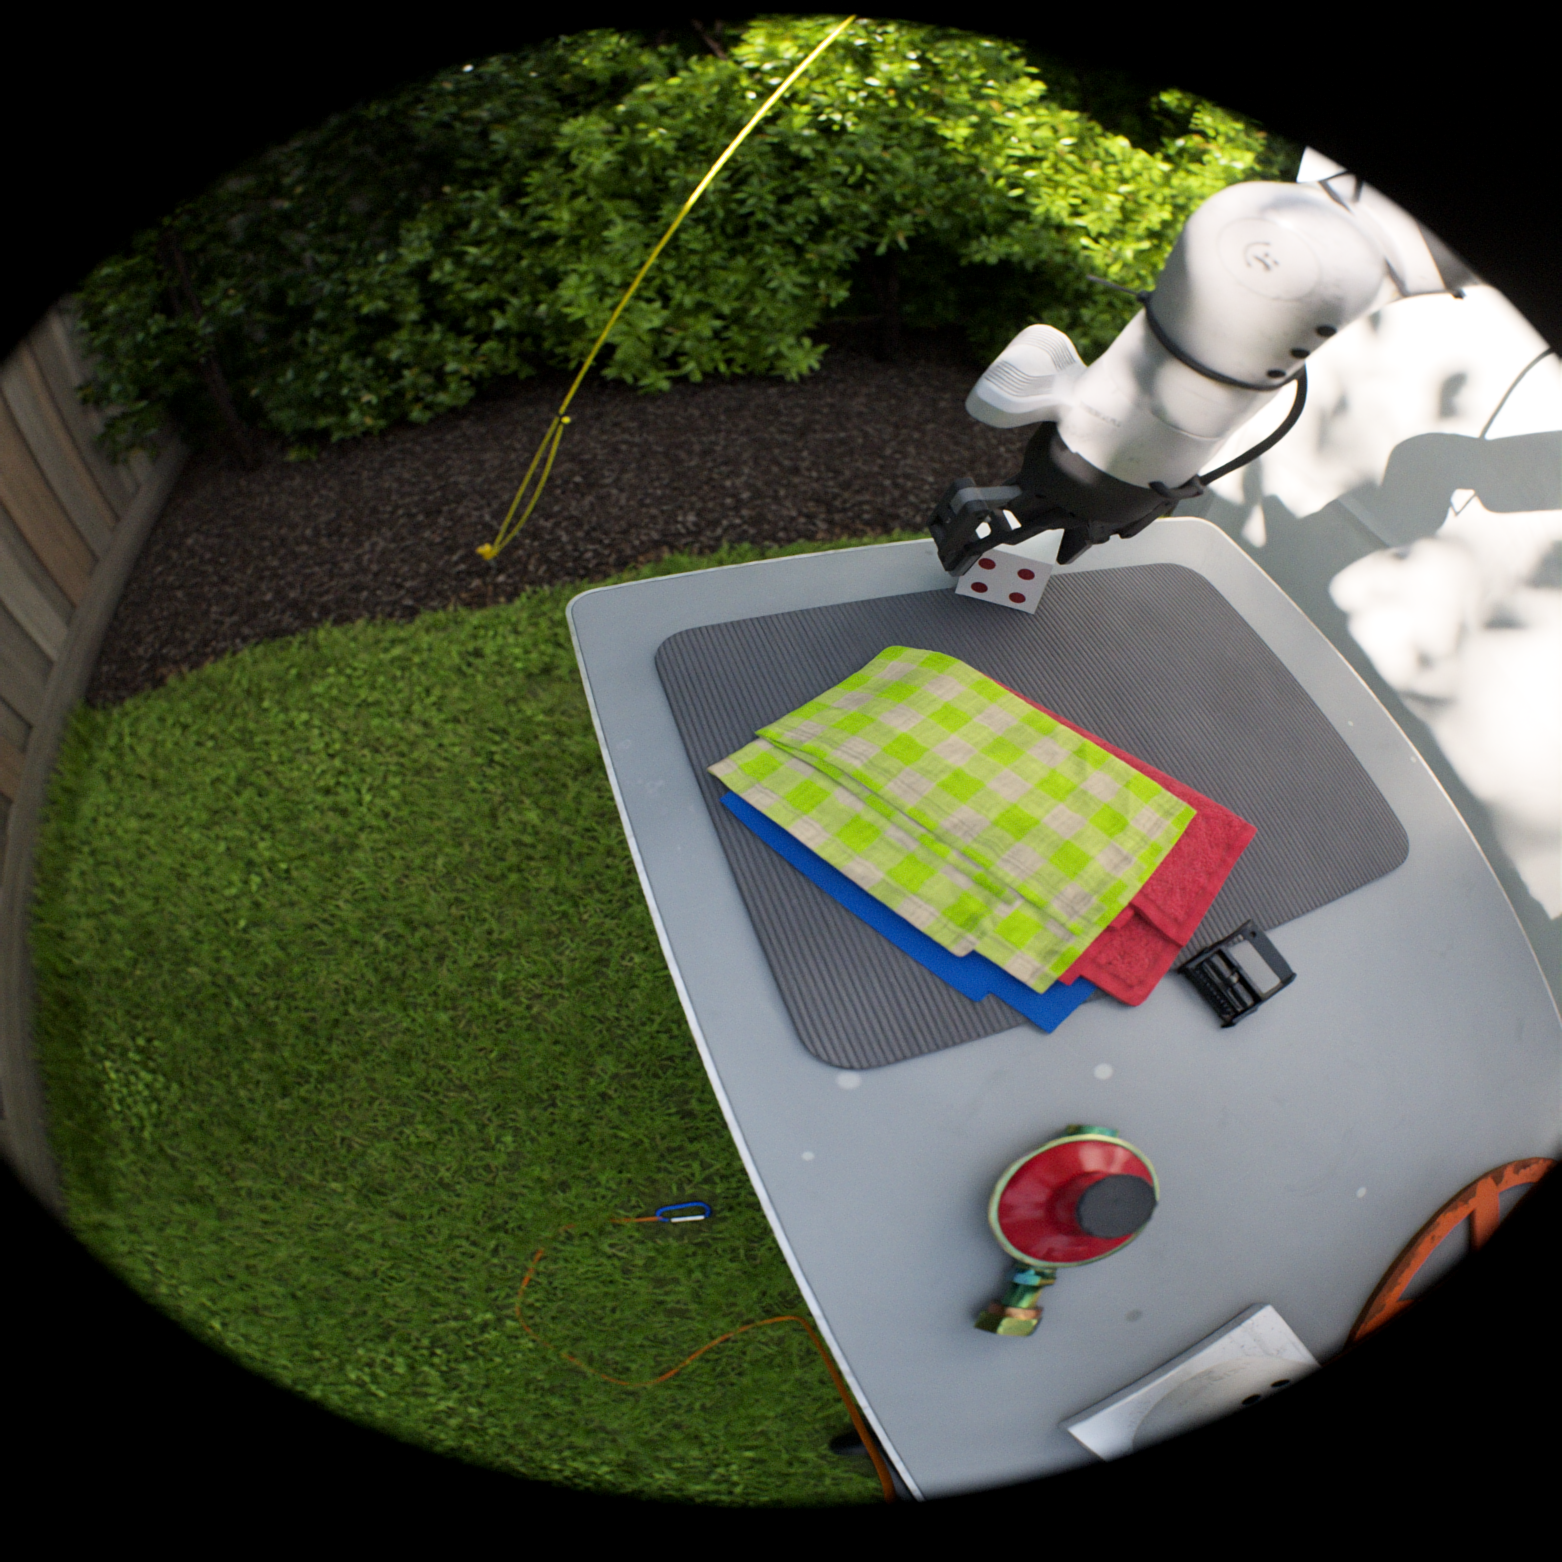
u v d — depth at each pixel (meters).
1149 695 0.460
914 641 0.478
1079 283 1.659
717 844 0.398
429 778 1.241
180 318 1.337
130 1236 0.677
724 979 0.355
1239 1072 0.322
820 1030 0.338
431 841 1.167
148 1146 0.799
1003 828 0.371
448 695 1.315
